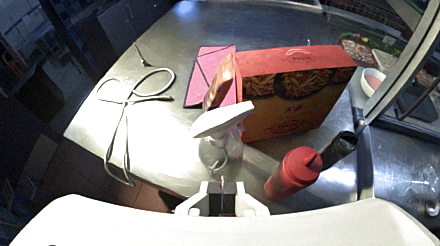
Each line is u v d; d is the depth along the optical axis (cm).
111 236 5.3
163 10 227.2
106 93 57.6
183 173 38.3
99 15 131.7
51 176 136.5
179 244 5.5
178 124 45.9
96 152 43.8
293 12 77.8
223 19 77.2
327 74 23.9
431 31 11.4
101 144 45.2
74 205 6.6
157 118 47.8
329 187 31.9
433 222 15.2
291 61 24.1
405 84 20.6
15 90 130.9
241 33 67.7
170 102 50.5
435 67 50.1
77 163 143.2
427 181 21.4
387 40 55.8
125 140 44.1
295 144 38.8
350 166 33.4
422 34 13.8
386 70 53.0
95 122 50.4
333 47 25.5
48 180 133.8
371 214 5.6
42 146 135.3
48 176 136.7
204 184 11.5
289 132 39.7
